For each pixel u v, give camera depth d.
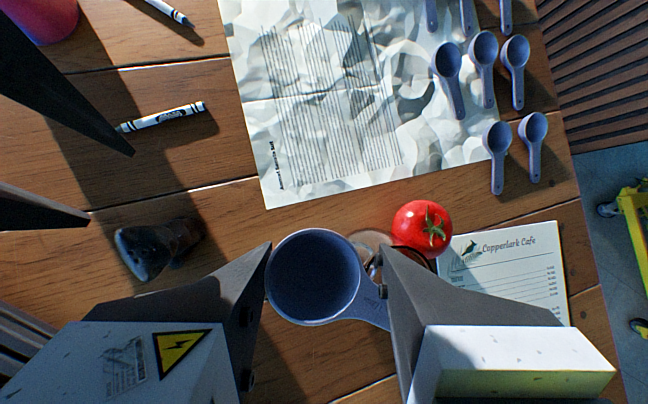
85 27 0.272
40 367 0.058
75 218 0.075
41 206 0.069
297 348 0.307
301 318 0.120
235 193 0.299
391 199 0.342
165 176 0.283
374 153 0.339
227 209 0.296
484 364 0.060
